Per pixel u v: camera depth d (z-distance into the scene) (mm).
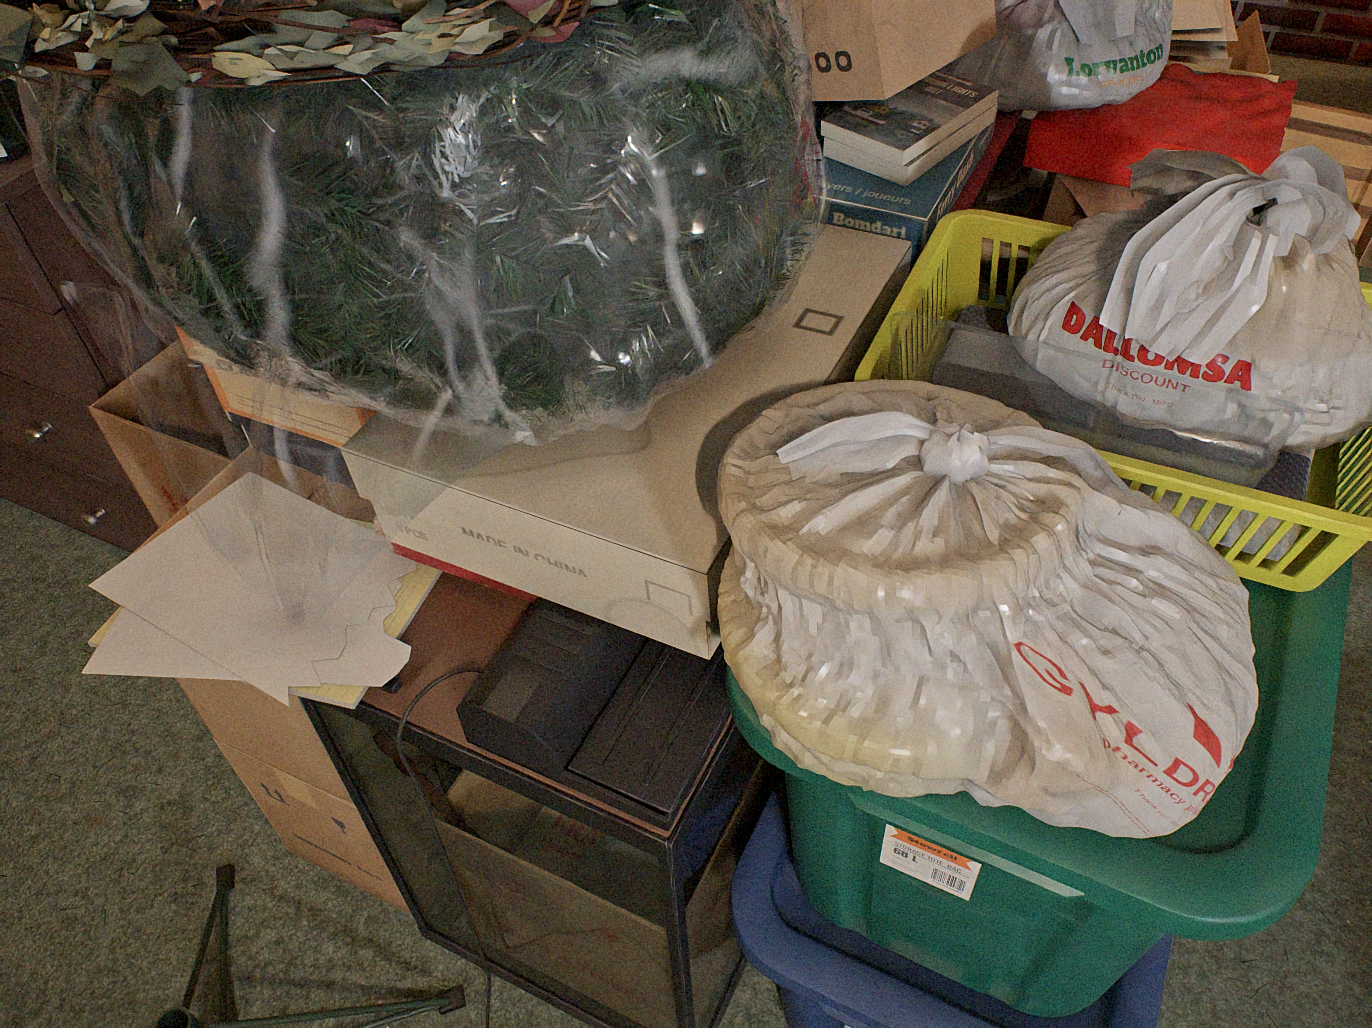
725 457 698
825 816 885
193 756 1662
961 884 856
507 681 907
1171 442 883
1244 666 659
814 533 629
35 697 1749
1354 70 3077
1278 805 703
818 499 644
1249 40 2281
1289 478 849
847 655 635
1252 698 661
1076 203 1425
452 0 580
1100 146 1385
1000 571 602
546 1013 1383
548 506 869
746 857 1097
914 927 963
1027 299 882
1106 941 818
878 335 894
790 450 659
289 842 1510
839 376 993
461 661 1009
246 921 1480
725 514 664
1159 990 997
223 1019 1360
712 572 823
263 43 570
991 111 1201
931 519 623
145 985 1427
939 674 626
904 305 922
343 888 1507
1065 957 865
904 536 617
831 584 604
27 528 2012
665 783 891
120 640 1014
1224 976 1388
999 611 610
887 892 935
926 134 1126
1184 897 663
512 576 963
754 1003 1382
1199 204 760
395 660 987
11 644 1825
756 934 1043
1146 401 839
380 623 1021
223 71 559
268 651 998
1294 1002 1364
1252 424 830
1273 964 1397
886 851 876
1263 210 763
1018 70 1280
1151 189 833
